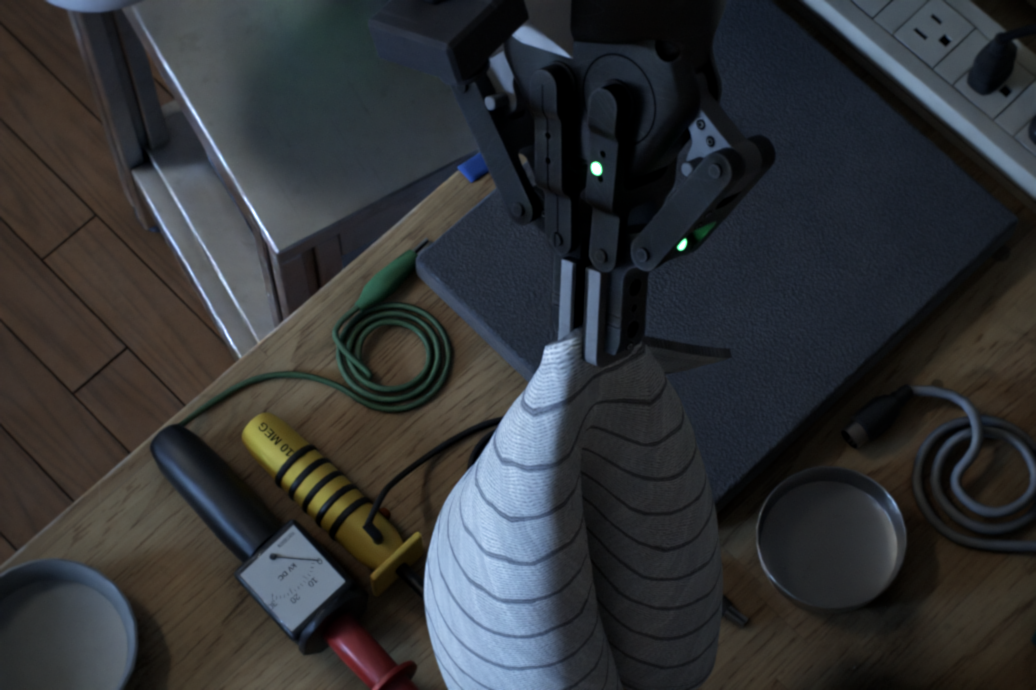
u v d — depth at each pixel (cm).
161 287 231.0
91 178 234.7
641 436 105.3
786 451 142.8
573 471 103.3
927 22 148.3
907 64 147.4
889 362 144.7
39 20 240.3
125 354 228.7
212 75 166.2
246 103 165.5
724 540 141.0
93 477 224.8
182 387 227.7
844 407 143.7
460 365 144.6
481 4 85.3
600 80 92.6
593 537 116.9
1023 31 141.9
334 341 144.3
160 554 140.8
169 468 139.9
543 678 117.3
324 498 139.1
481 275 144.1
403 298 146.0
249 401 143.8
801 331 142.9
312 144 164.5
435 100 165.6
